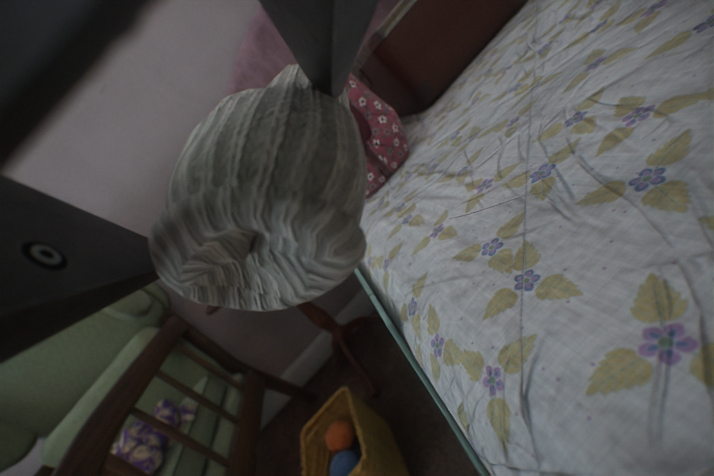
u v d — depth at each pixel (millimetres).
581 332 99
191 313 1308
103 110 1091
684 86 130
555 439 90
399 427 880
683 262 90
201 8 1056
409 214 254
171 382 821
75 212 90
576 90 189
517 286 129
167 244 85
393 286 220
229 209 75
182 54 1081
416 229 232
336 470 733
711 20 142
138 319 1037
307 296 96
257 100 94
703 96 120
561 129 174
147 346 839
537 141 184
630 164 125
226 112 99
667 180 110
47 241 73
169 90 1102
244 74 1052
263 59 1049
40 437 1102
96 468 544
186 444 720
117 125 1107
